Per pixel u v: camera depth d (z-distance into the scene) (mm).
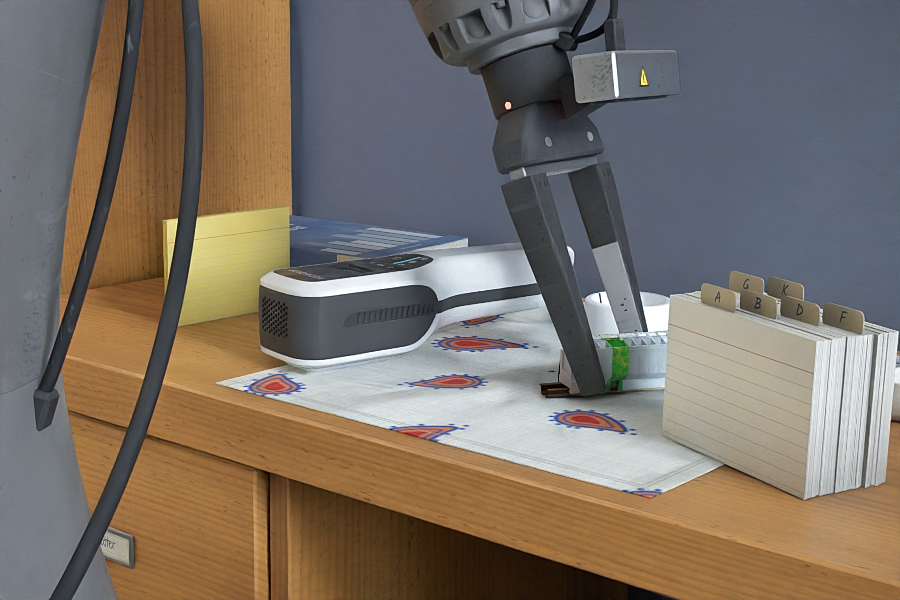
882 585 573
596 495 663
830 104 973
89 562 299
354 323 861
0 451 404
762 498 662
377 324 871
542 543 682
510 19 790
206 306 1004
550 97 811
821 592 591
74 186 1113
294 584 825
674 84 829
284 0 1251
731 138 1024
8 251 396
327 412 788
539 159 793
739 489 674
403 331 884
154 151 1167
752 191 1020
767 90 1001
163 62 1161
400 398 816
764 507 651
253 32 1229
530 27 795
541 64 811
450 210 1201
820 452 661
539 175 792
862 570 580
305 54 1283
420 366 887
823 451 661
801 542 609
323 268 891
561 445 734
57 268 433
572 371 805
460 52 812
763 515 640
